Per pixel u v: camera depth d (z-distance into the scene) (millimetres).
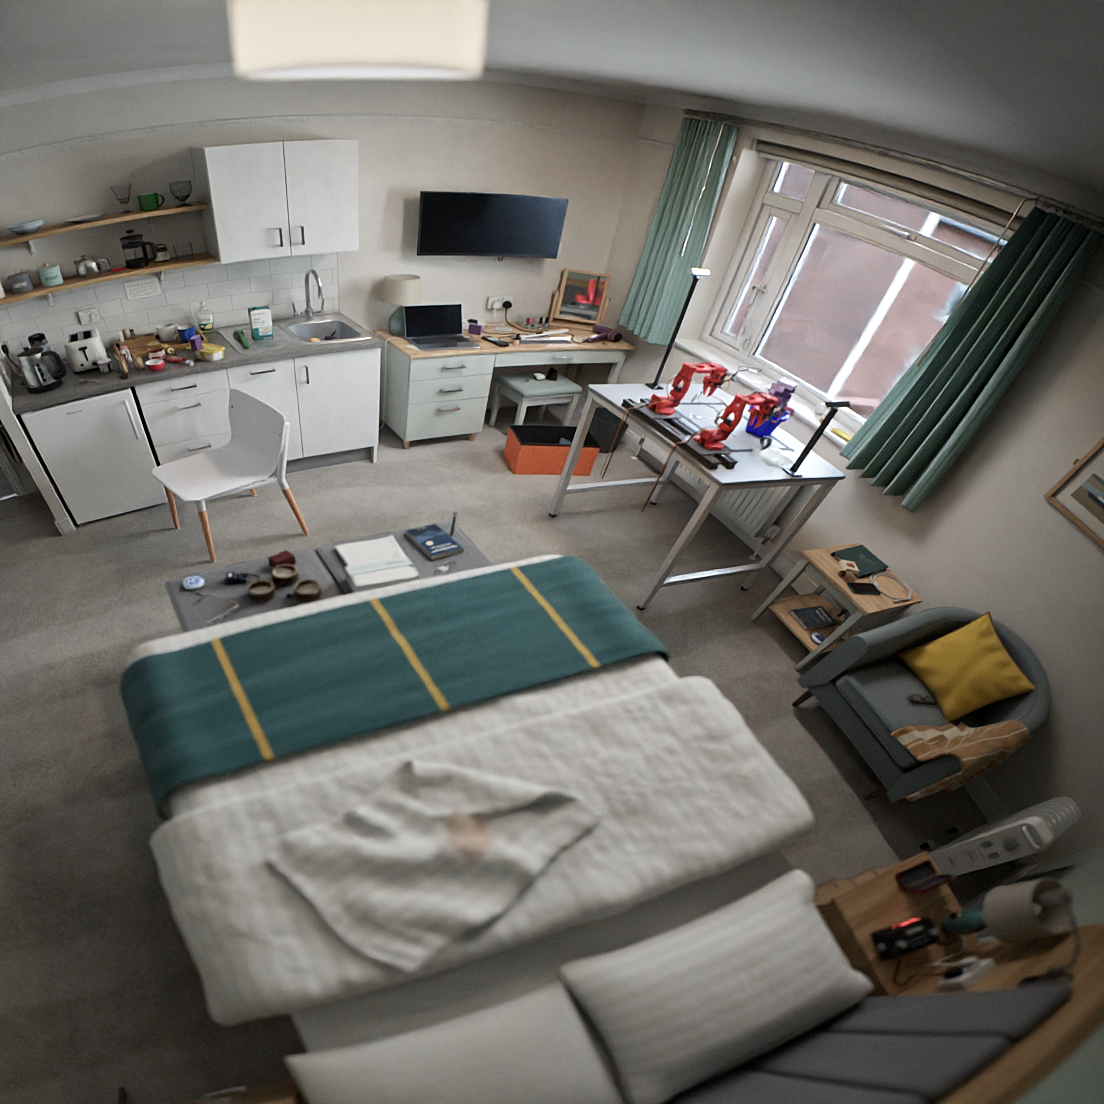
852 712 2138
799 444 2053
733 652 2612
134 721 1755
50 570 2851
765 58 468
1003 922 1196
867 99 546
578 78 1196
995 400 1312
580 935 1492
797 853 2172
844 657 2054
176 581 2197
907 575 2178
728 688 2519
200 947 1425
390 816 1473
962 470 1674
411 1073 1217
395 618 1836
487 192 1963
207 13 456
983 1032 856
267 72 465
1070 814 1598
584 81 1250
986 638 1786
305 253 2006
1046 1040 728
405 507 3031
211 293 2297
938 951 1452
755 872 1561
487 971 1456
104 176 1503
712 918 1433
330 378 2553
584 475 3198
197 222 1877
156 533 2956
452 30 350
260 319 2291
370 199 1931
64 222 1616
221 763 1615
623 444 3389
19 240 1588
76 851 2188
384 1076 1220
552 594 1895
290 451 2959
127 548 2908
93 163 1420
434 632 1816
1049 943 1129
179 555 2873
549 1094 1191
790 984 1263
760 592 2798
